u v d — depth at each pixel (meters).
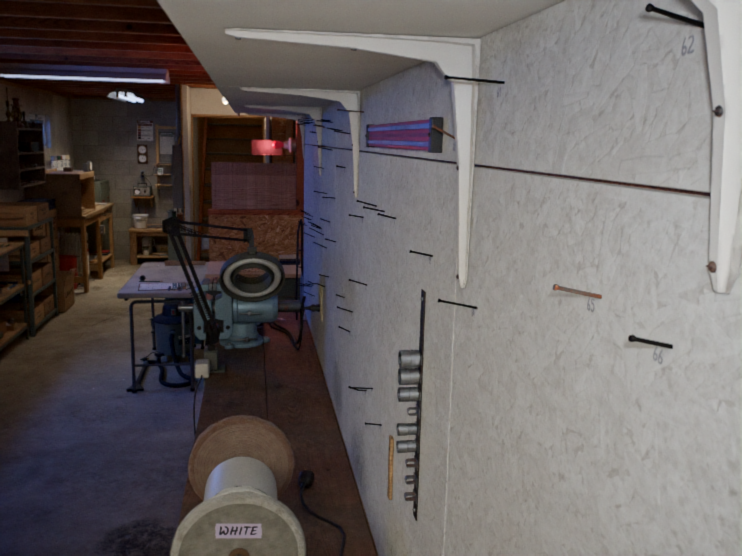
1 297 5.648
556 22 0.536
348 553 1.335
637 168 0.425
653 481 0.410
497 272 0.670
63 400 4.862
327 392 2.181
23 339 6.269
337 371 1.964
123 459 4.001
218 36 0.744
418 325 0.994
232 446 1.365
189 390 5.109
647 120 0.414
